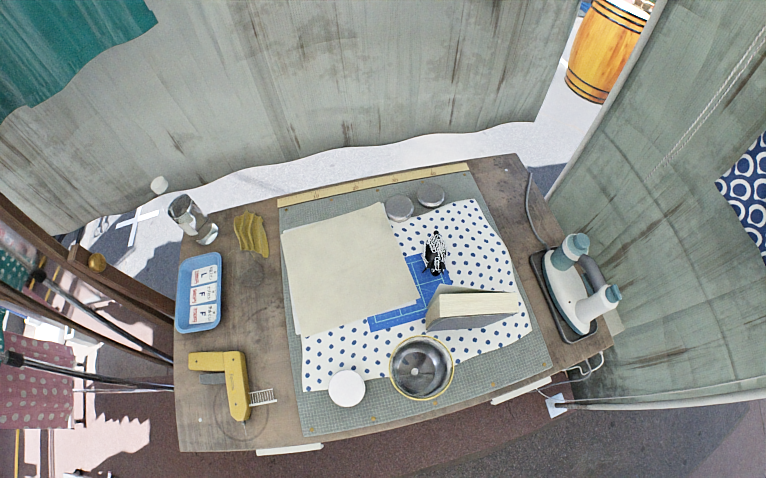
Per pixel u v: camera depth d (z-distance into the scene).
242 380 0.462
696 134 0.358
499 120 0.800
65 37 0.191
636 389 0.593
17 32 0.142
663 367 0.507
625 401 0.633
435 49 0.568
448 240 0.617
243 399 0.445
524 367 0.486
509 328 0.522
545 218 0.660
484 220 0.641
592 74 1.916
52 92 0.237
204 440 0.418
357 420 0.446
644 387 0.564
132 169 0.589
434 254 0.540
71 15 0.179
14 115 0.293
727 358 0.330
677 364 0.464
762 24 0.163
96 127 0.449
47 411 0.616
